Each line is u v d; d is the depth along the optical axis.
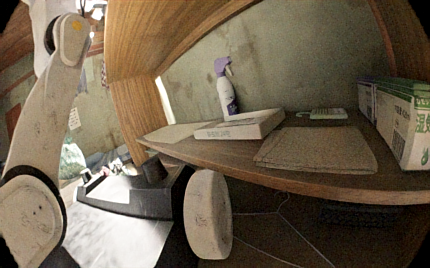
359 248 0.088
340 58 0.237
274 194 0.378
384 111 0.084
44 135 0.097
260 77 0.474
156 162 0.229
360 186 0.072
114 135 1.760
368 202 0.061
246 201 0.391
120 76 0.766
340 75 0.260
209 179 0.221
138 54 0.591
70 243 0.096
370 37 0.122
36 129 0.080
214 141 0.352
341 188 0.087
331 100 0.313
